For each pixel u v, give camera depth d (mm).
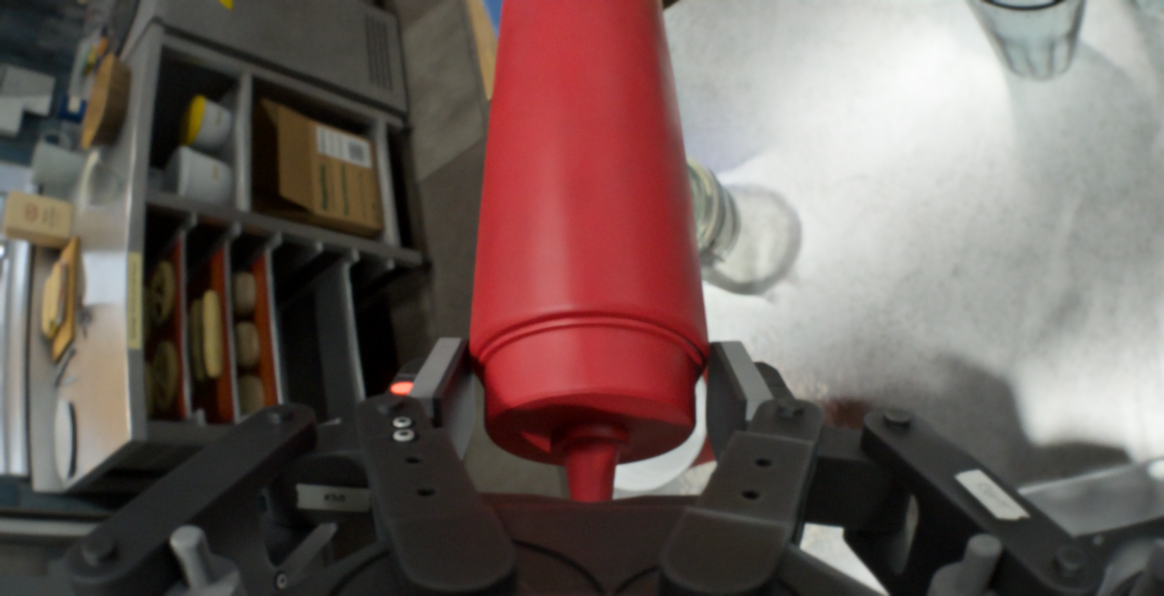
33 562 1410
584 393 138
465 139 2020
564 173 160
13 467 1488
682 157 181
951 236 381
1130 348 305
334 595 77
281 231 1633
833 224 429
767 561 70
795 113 452
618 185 158
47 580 1424
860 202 419
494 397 148
